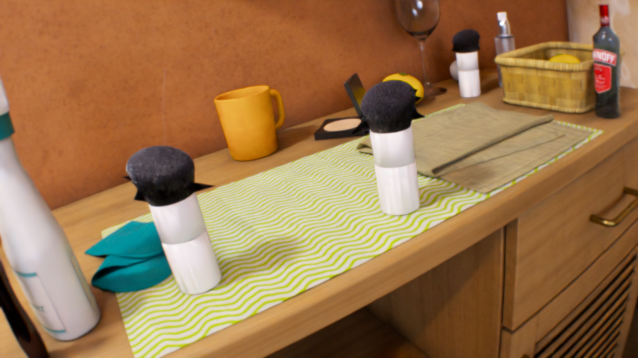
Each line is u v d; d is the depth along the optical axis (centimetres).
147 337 29.6
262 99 60.1
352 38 78.0
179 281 33.5
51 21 53.2
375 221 40.0
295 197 47.9
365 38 79.3
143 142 64.6
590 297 59.6
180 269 32.9
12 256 27.7
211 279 33.9
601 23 50.5
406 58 85.0
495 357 53.5
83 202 59.4
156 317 31.8
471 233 38.2
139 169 29.5
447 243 36.9
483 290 51.9
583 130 51.2
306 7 72.2
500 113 60.2
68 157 59.3
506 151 47.7
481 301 52.9
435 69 89.3
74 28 55.2
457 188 43.0
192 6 63.0
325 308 32.0
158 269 37.9
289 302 31.4
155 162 29.7
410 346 71.1
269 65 71.7
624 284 68.1
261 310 30.8
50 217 29.3
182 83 65.4
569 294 55.9
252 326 29.6
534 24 102.6
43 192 58.4
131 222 48.8
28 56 52.8
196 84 66.5
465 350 59.0
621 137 50.9
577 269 55.2
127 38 59.5
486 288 51.3
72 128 58.7
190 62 65.2
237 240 41.1
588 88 56.5
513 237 45.4
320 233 39.7
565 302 55.9
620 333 76.2
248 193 51.1
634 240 66.3
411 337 71.3
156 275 37.0
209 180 58.0
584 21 105.6
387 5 79.8
